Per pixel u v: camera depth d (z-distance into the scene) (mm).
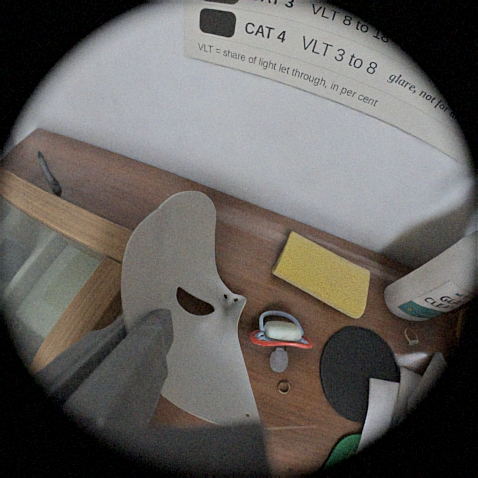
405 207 235
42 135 367
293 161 250
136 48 208
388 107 168
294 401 193
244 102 218
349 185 245
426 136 170
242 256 273
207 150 286
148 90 246
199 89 224
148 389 74
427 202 218
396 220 253
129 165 341
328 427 181
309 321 238
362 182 235
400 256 294
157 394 82
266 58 177
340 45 148
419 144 180
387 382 202
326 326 236
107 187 311
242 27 163
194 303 235
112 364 69
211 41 180
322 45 153
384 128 184
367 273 253
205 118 250
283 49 167
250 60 183
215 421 118
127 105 274
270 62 179
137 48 207
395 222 256
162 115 268
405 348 229
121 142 336
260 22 156
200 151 292
